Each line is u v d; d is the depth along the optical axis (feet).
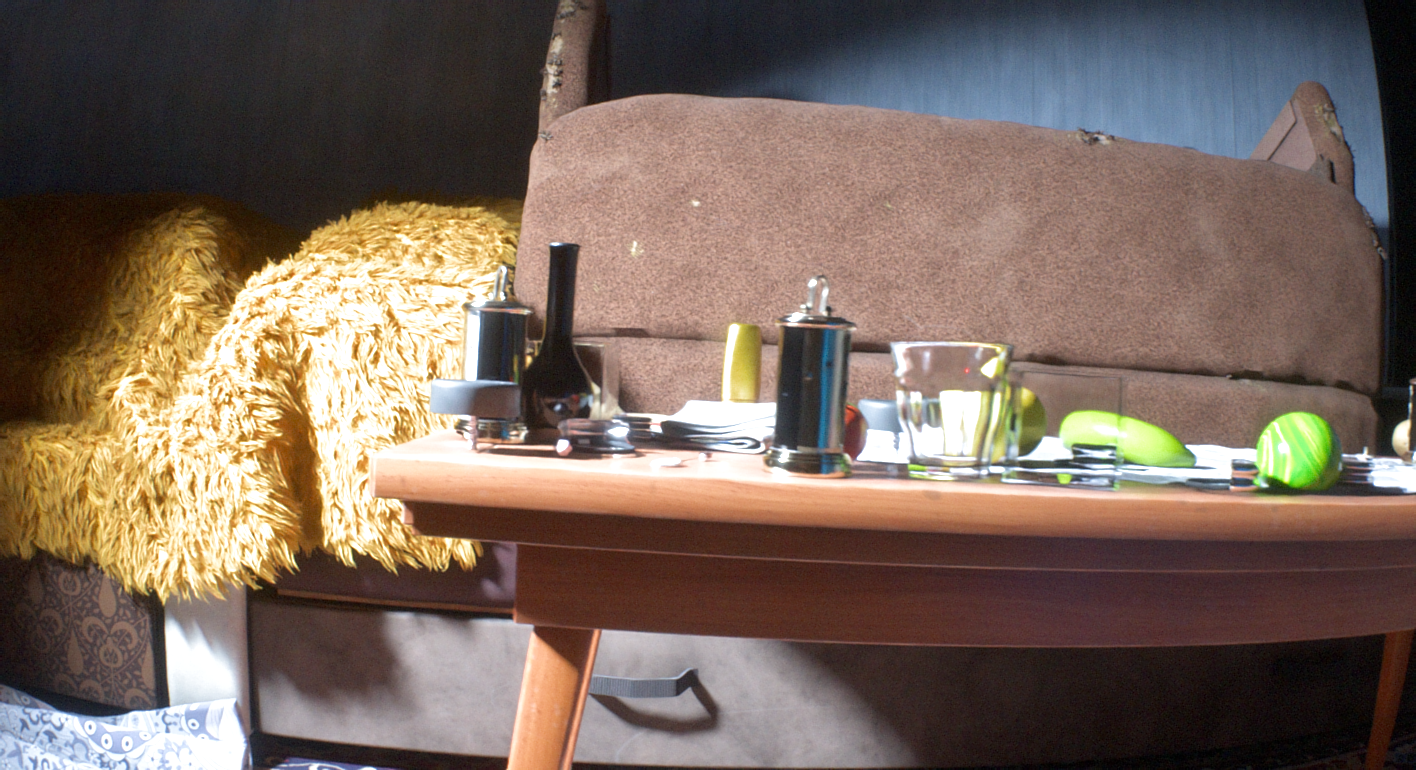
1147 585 2.423
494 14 7.255
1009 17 7.554
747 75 7.413
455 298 4.476
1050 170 5.195
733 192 5.114
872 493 2.201
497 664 4.588
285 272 4.386
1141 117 7.664
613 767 4.966
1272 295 5.165
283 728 4.518
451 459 2.212
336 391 4.324
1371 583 2.437
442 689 4.572
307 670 4.522
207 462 4.118
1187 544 2.273
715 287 5.063
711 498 2.196
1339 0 7.811
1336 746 5.060
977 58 7.543
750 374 3.919
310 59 7.157
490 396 2.361
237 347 4.274
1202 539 2.218
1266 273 5.171
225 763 4.002
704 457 2.543
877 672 4.726
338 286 4.410
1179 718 4.867
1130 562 2.271
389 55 7.205
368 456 4.324
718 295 5.054
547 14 7.286
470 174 7.283
